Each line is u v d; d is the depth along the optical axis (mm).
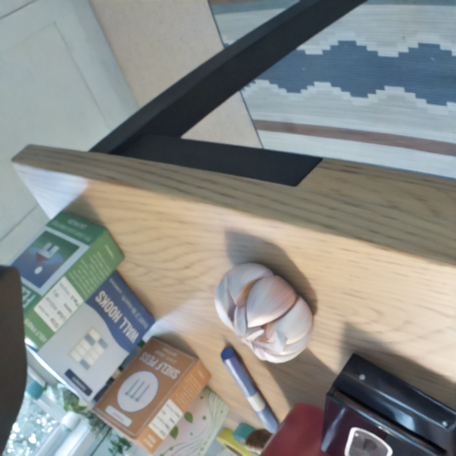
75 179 312
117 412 447
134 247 347
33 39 1101
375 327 264
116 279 409
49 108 1214
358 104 1126
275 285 259
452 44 908
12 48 1062
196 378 479
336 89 1120
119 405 451
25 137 1179
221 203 249
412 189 290
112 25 1275
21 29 1058
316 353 327
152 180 276
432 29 901
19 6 1033
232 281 261
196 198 256
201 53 1220
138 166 291
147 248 336
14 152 1164
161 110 415
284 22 507
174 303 393
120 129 406
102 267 353
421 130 1103
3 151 1135
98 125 1373
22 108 1143
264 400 471
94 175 298
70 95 1257
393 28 935
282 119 1274
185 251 308
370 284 236
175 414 465
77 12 1221
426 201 281
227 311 266
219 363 454
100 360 411
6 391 54
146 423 437
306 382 377
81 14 1234
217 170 342
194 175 270
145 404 449
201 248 294
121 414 445
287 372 381
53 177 330
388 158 1213
